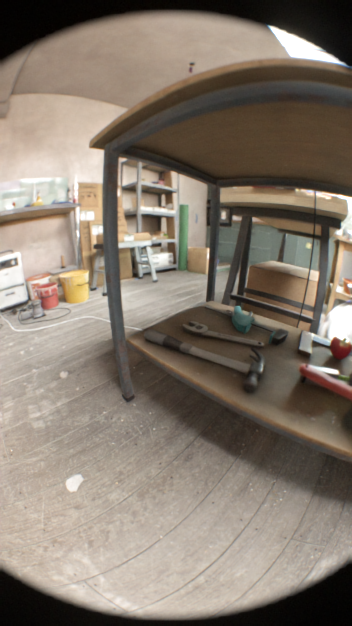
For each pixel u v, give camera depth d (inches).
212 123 9.30
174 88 5.44
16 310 54.74
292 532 6.24
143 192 93.67
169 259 107.24
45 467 13.47
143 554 6.48
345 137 4.65
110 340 39.88
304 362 16.58
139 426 21.13
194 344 20.44
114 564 4.86
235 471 15.01
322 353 17.69
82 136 55.86
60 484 12.12
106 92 42.51
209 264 31.50
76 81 27.51
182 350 18.51
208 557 6.03
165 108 7.60
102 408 23.30
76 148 57.41
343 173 9.99
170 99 6.51
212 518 10.22
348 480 8.73
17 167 43.01
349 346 14.64
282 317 45.06
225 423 21.40
